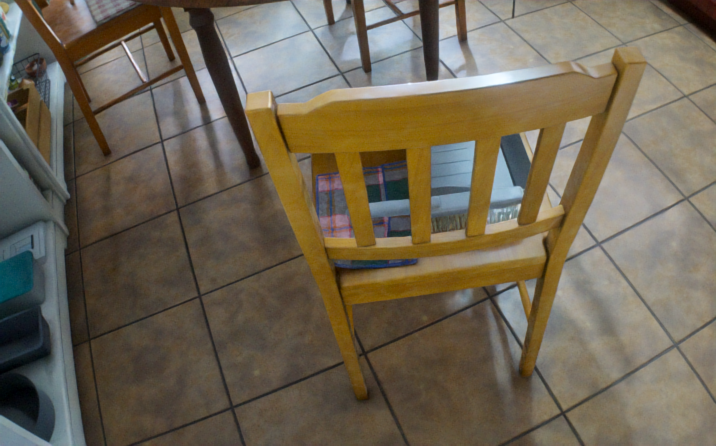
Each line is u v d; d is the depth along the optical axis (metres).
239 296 1.423
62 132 1.921
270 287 1.428
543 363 1.206
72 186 1.771
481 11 2.086
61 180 1.738
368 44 1.836
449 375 1.222
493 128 0.546
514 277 0.913
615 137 0.597
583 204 0.722
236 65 2.057
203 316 1.398
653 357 1.169
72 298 1.483
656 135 1.582
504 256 0.872
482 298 1.331
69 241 1.619
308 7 2.253
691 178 1.465
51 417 1.145
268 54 2.073
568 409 1.133
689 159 1.508
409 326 1.312
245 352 1.321
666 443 1.041
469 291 1.348
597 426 1.096
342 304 0.923
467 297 1.339
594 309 1.268
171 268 1.506
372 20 2.129
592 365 1.183
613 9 2.019
